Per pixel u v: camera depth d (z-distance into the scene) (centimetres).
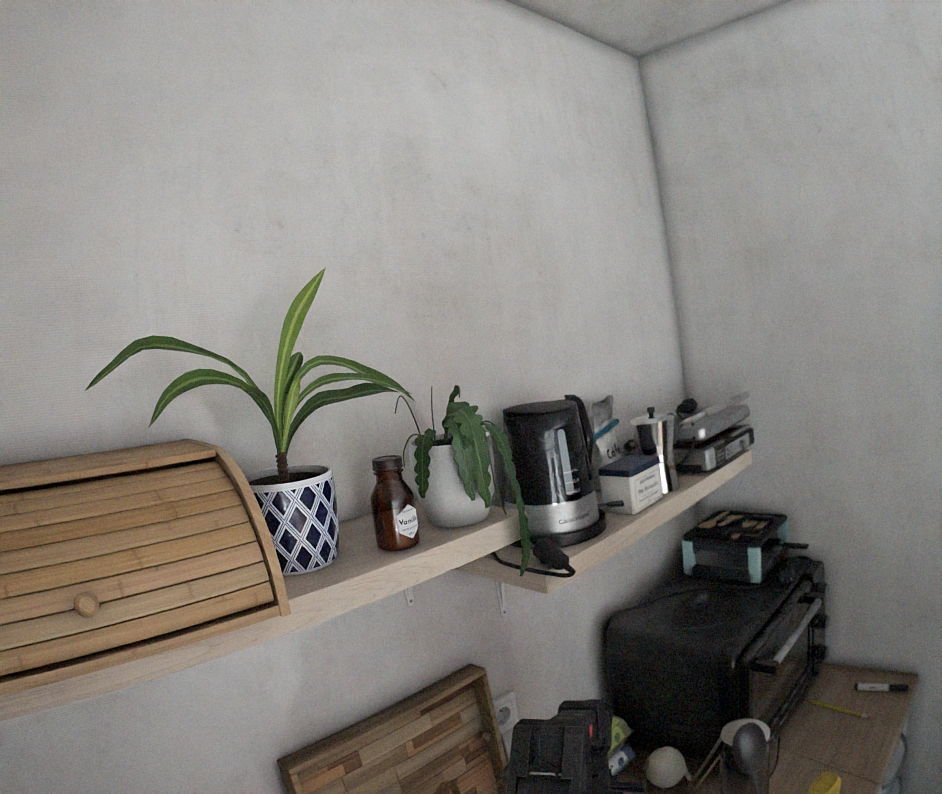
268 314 86.0
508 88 131.4
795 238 146.4
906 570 125.6
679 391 167.1
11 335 59.9
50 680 38.1
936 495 121.8
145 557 48.8
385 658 90.3
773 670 100.6
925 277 124.5
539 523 99.4
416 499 99.9
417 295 106.5
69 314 65.5
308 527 67.8
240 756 69.7
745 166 154.9
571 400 113.7
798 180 145.2
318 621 61.3
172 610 48.0
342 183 98.1
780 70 146.4
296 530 67.0
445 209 113.8
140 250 73.2
